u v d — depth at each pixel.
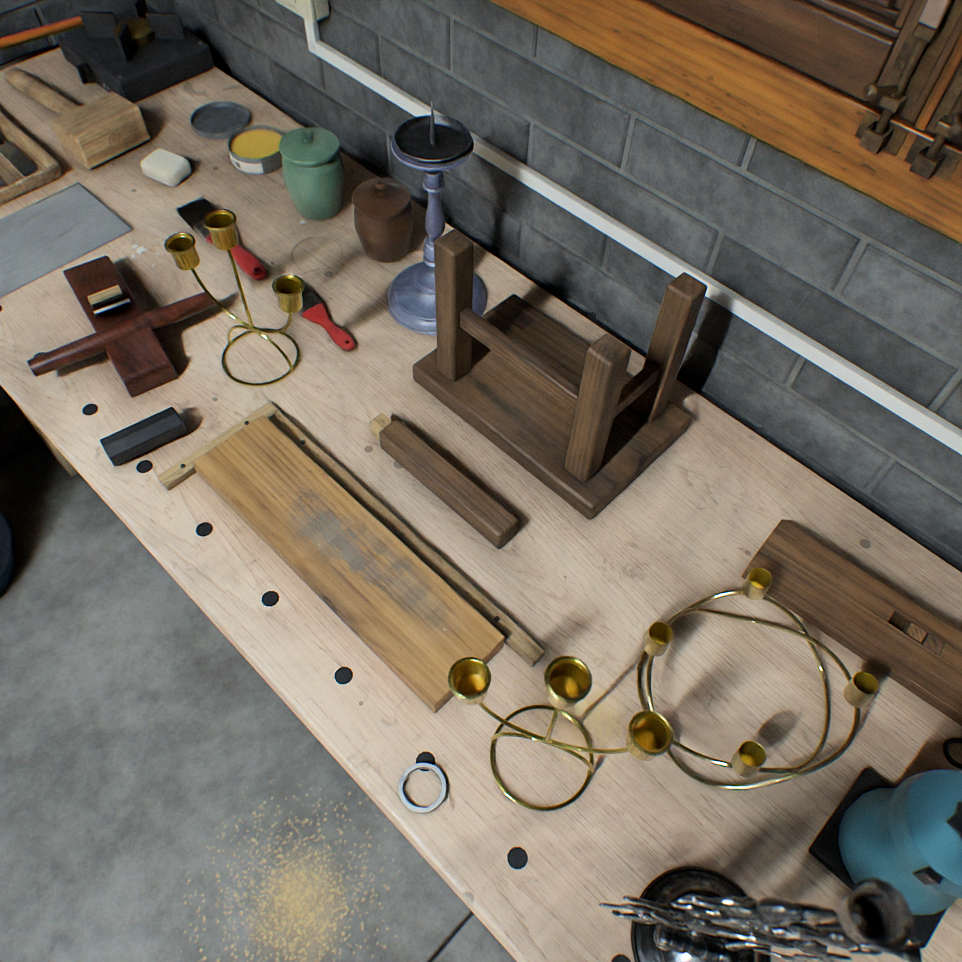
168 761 1.569
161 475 0.914
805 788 0.755
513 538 0.896
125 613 1.739
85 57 1.335
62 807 1.516
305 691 0.792
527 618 0.843
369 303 1.095
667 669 0.816
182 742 1.590
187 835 1.496
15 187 1.178
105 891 1.440
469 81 1.035
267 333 1.058
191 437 0.960
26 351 1.028
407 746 0.765
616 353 0.746
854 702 0.736
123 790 1.537
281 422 0.962
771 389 0.981
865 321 0.831
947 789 0.629
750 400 1.018
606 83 0.883
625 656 0.822
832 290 0.839
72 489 1.911
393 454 0.939
